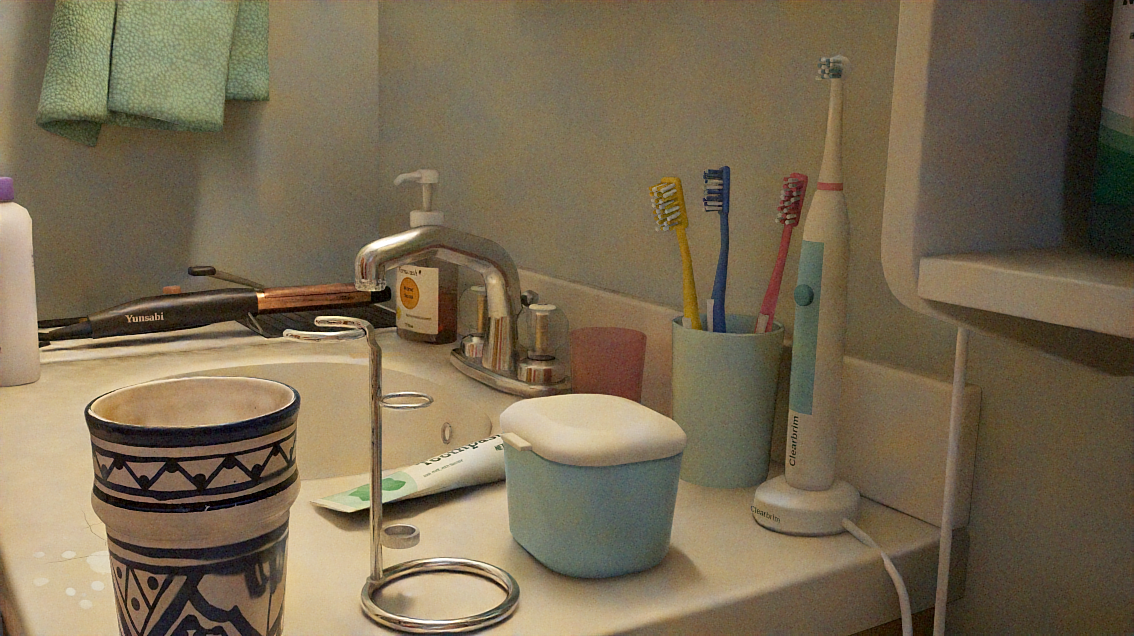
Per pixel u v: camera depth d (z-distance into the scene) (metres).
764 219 0.754
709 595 0.533
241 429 0.403
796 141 0.723
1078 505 0.572
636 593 0.532
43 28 1.092
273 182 1.243
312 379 1.009
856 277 0.688
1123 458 0.549
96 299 1.163
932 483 0.628
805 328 0.607
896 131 0.411
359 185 1.300
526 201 1.024
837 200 0.596
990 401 0.612
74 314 1.154
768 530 0.618
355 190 1.298
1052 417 0.580
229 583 0.417
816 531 0.609
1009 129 0.428
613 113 0.895
